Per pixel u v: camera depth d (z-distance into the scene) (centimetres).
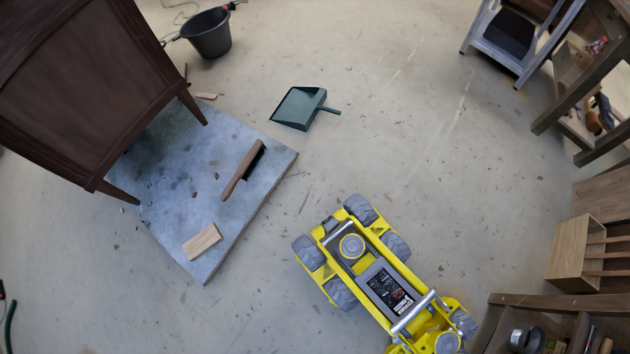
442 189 91.2
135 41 53.7
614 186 57.8
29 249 85.2
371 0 159.1
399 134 103.4
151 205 87.8
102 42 45.1
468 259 78.2
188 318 74.3
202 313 75.2
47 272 79.7
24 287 74.1
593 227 61.4
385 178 94.8
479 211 85.8
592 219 59.8
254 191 88.2
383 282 66.2
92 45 42.9
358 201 78.9
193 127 103.7
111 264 83.2
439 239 82.7
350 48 131.1
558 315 61.4
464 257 78.7
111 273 81.4
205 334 71.7
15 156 123.2
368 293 65.0
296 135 106.0
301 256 71.5
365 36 136.2
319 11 153.0
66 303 73.2
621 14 34.7
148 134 104.6
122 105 61.4
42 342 61.3
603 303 25.1
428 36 135.9
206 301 77.3
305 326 72.8
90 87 48.6
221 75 127.9
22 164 117.2
